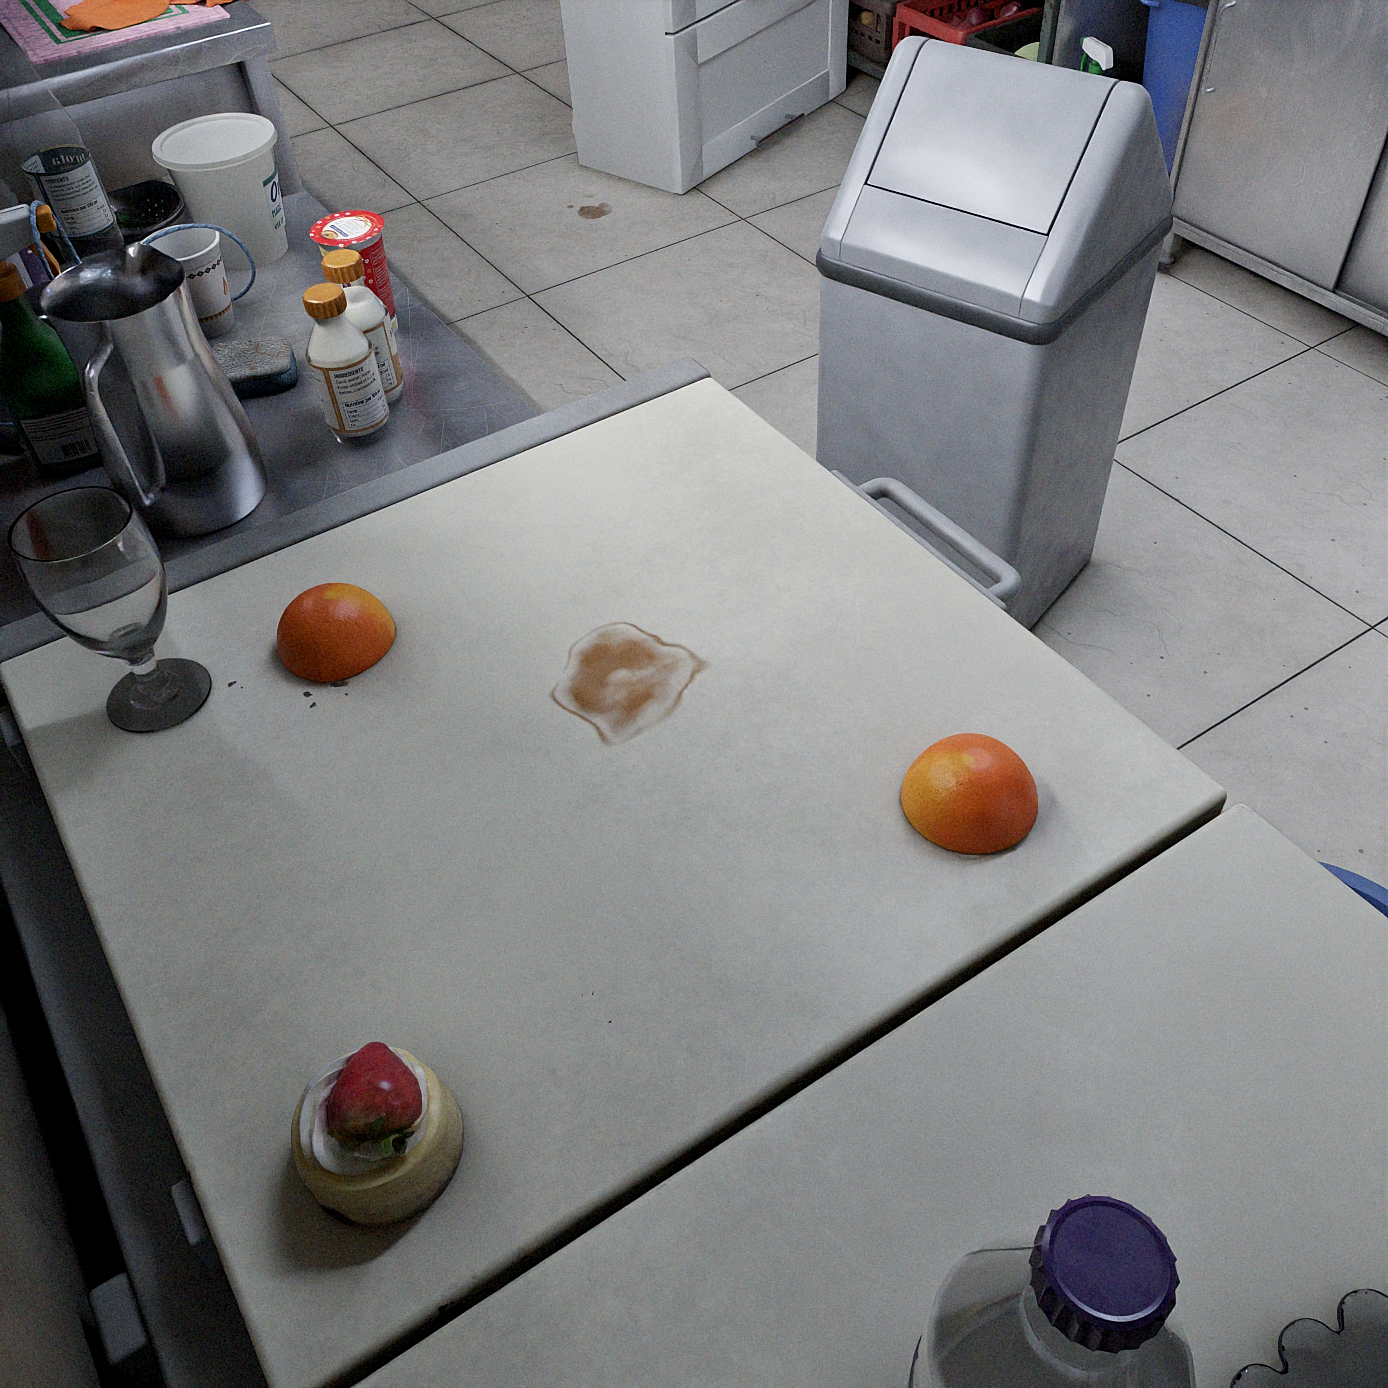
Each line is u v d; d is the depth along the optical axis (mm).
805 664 851
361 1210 593
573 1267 589
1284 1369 535
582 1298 579
